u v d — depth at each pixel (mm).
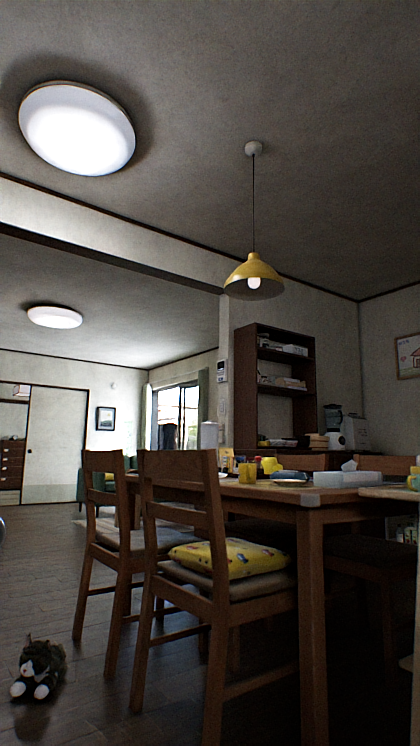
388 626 1527
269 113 2006
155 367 7864
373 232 3048
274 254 3405
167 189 2593
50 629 1956
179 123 2076
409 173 2412
